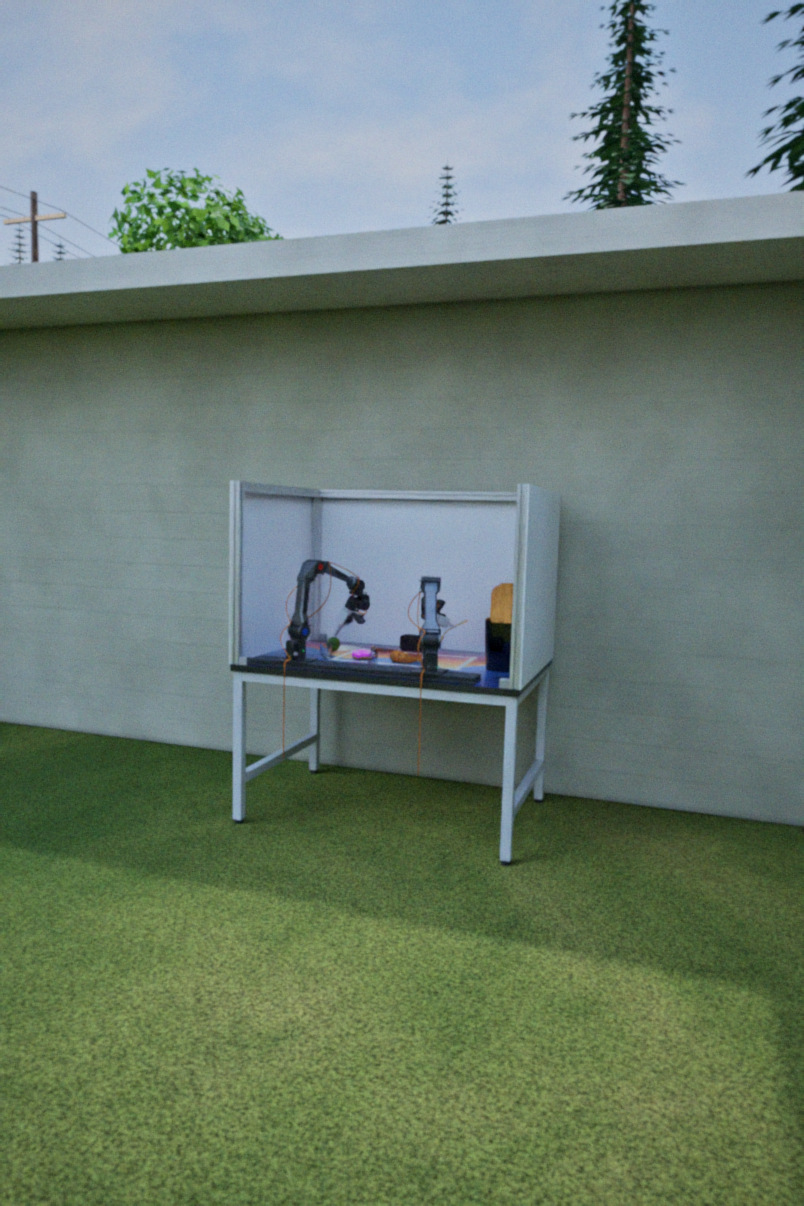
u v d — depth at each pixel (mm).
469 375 4134
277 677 3544
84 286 4115
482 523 4071
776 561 3754
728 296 3721
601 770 4095
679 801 3986
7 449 5108
